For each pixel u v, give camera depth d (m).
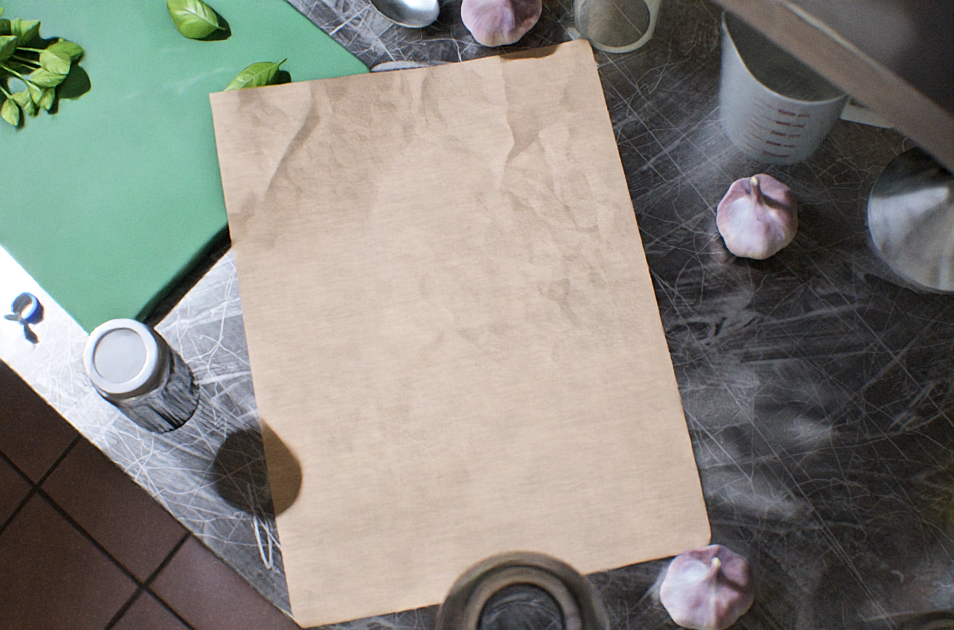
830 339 0.913
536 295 0.927
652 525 0.880
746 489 0.887
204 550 1.770
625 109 0.966
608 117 0.963
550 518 0.885
